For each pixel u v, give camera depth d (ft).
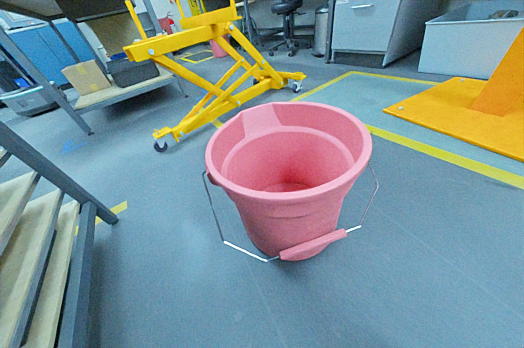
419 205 1.705
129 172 2.994
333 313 1.257
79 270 1.352
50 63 9.403
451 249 1.405
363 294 1.303
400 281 1.319
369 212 1.744
